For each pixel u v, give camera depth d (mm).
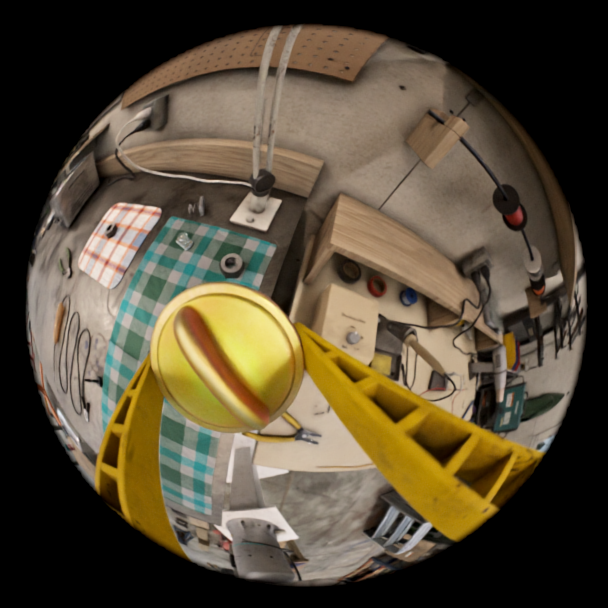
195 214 285
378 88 121
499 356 419
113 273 199
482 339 597
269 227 319
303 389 381
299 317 431
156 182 282
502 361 402
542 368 515
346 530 668
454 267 439
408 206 355
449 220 337
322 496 833
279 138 272
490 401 1182
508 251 294
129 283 211
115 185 237
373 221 368
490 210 240
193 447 171
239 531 160
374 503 855
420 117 148
